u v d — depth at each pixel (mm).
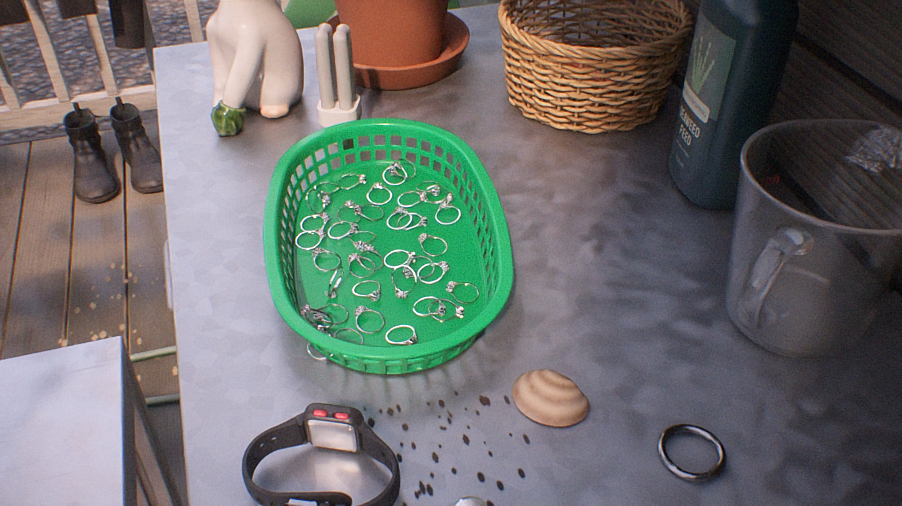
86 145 2139
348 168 678
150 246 1960
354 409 447
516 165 683
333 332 535
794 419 481
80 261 1919
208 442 470
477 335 530
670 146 704
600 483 448
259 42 692
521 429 476
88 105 2226
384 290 566
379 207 633
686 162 632
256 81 720
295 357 520
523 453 464
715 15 562
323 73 661
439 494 444
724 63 563
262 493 421
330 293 555
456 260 589
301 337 533
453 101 764
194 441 471
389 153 681
